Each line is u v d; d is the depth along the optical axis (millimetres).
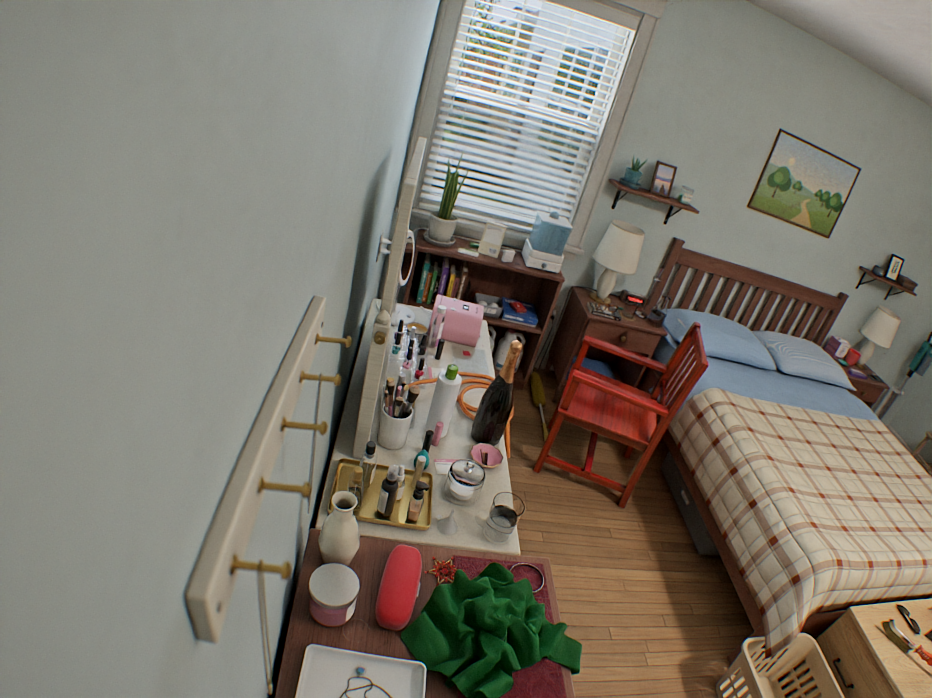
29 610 114
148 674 207
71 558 138
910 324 3401
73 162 112
